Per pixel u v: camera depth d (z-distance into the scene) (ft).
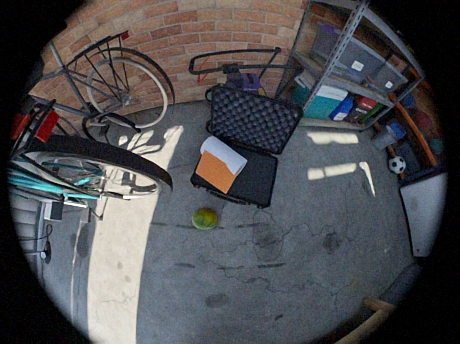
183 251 2.045
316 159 2.907
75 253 1.655
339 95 2.193
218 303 1.648
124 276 1.692
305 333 1.222
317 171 2.771
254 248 2.108
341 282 1.667
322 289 1.664
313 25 1.554
